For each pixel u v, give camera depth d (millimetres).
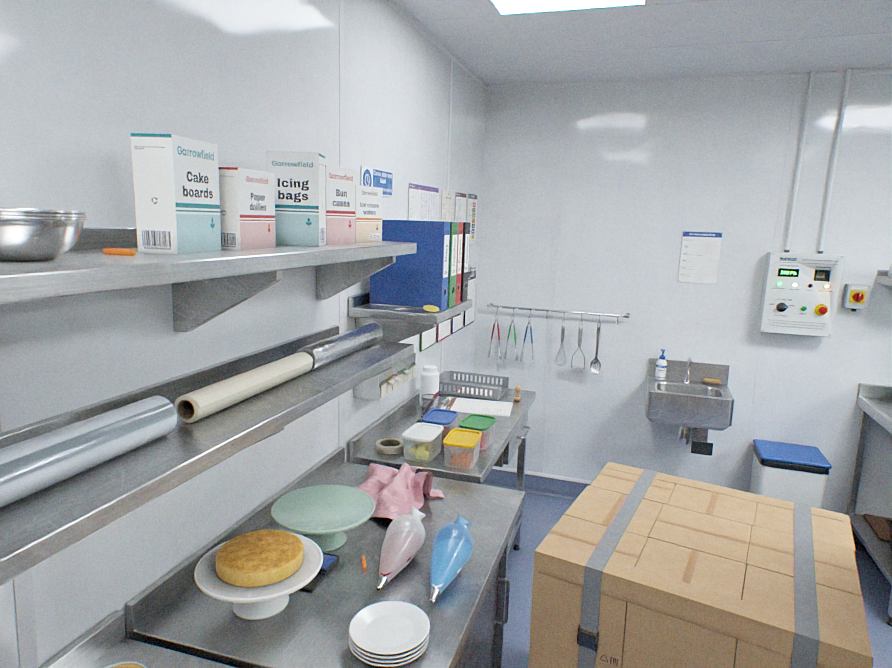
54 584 1192
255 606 1424
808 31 2658
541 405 4077
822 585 1648
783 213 3479
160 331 1387
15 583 1115
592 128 3708
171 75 1358
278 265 1270
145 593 1393
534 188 3865
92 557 1269
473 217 3801
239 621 1400
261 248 1412
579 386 3980
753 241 3548
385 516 1849
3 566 767
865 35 2699
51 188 1111
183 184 1142
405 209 2727
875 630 2917
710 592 1584
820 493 3373
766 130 3442
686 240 3646
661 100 3573
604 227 3777
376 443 2427
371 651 1253
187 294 1397
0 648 1104
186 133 1413
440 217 3204
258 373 1444
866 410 3360
